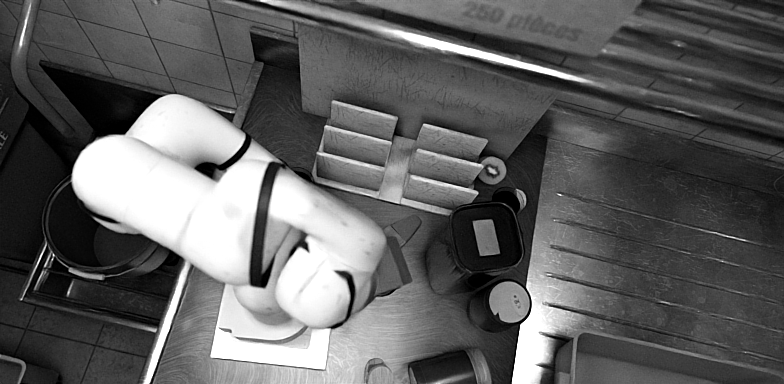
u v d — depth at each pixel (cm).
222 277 55.3
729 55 53.4
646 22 52.9
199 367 94.4
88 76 137.5
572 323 104.8
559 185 113.6
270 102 111.5
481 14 48.0
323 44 87.5
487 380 94.3
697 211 115.4
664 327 106.7
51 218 140.1
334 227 54.1
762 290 111.5
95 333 177.6
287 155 108.4
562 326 104.4
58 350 174.7
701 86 52.3
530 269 107.2
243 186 53.3
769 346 108.0
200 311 97.3
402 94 96.2
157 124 63.0
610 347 96.5
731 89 52.1
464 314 102.6
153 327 154.8
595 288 107.5
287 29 104.0
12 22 123.9
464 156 108.0
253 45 108.6
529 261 107.4
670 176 117.3
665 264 110.8
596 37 48.0
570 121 109.3
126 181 52.4
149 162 53.7
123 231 62.6
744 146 107.2
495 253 82.8
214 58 119.4
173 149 63.2
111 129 167.4
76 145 193.4
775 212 117.5
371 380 92.1
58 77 141.5
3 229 150.4
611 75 96.1
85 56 131.2
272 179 53.8
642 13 81.6
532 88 86.4
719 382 103.2
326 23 49.5
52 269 157.7
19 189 152.9
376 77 93.0
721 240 114.0
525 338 102.9
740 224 115.7
